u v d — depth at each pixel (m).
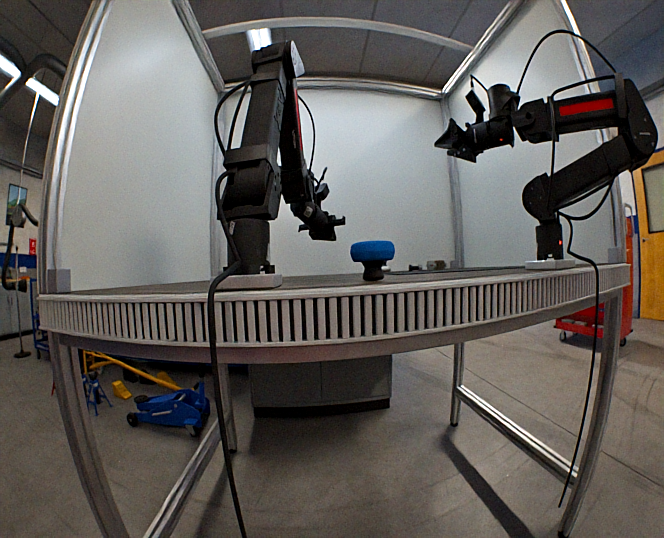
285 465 1.068
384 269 1.119
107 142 0.409
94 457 0.270
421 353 2.578
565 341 2.010
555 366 1.572
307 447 1.214
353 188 1.249
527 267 0.401
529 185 0.379
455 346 1.271
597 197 0.445
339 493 0.891
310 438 1.295
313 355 0.283
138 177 0.560
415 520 0.706
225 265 1.185
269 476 0.985
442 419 1.340
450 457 1.005
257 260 0.297
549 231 0.351
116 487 0.653
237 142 1.193
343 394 1.517
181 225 0.846
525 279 0.269
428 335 0.297
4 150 1.492
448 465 0.956
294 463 1.085
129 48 0.412
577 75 0.421
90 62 0.267
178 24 0.632
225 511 0.748
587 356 1.499
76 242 0.334
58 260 0.260
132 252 0.547
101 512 0.238
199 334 0.232
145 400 1.254
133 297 0.237
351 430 1.359
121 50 0.383
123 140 0.472
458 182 1.267
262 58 0.380
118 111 0.431
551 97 0.308
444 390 1.696
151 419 1.191
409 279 0.344
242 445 1.197
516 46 0.660
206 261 1.093
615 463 0.460
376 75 3.552
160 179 0.682
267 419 1.483
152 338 0.226
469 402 1.109
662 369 0.684
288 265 1.215
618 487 0.360
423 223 1.284
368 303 0.249
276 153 0.366
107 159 0.418
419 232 1.281
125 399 1.414
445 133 0.522
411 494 0.838
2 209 1.628
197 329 0.232
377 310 0.250
